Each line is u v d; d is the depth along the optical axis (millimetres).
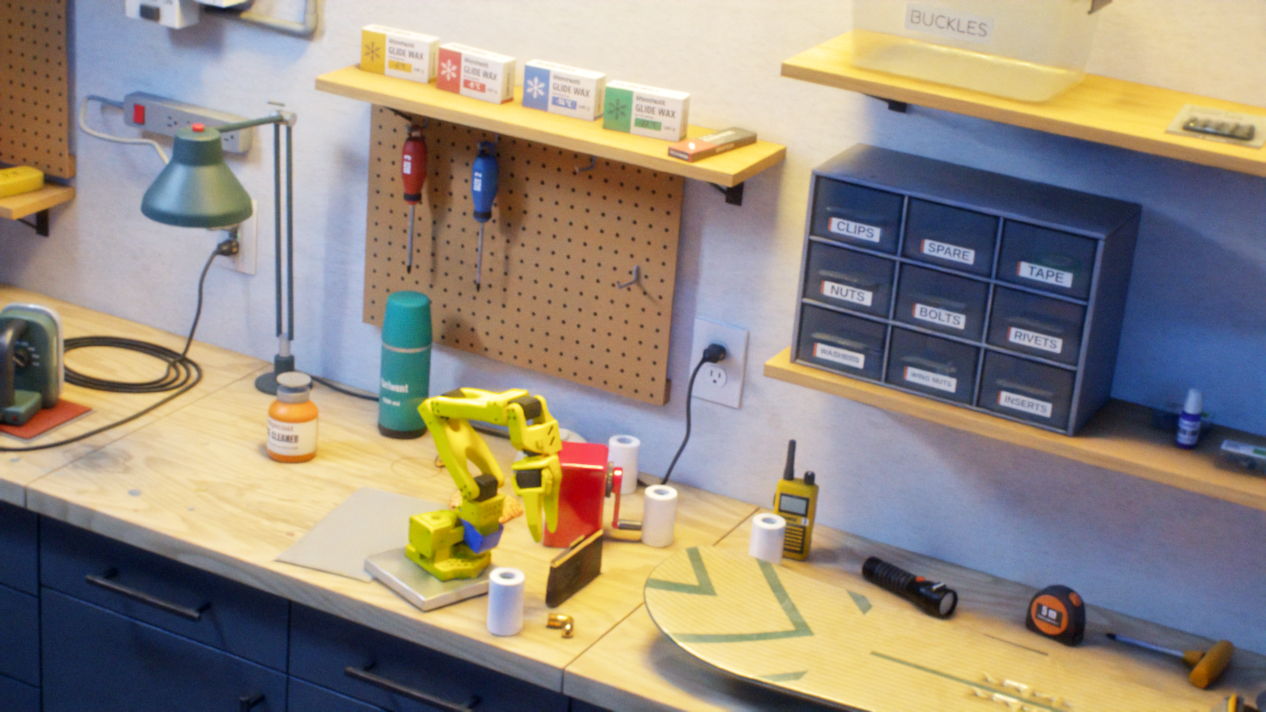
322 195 3568
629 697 2841
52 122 3752
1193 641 3073
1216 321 2956
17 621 3356
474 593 3020
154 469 3307
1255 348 2942
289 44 3513
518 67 3334
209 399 3552
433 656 3003
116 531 3172
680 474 3409
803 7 3097
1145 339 3008
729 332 3293
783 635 2888
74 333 3754
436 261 3473
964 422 2952
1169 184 2932
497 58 3232
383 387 3451
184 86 3633
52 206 3839
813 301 3030
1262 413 2963
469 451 3030
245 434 3443
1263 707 2914
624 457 3332
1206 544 3052
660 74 3228
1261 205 2885
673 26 3197
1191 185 2919
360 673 3016
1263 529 3009
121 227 3781
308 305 3645
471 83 3256
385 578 3030
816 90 3124
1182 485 2838
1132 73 2912
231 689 3193
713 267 3279
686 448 3390
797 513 3173
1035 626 3057
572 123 3183
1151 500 3070
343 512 3219
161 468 3312
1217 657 2982
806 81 2861
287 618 3105
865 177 2955
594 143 3112
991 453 3160
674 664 2905
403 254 3498
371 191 3492
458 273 3461
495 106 3231
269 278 3666
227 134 3572
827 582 3147
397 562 3056
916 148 3080
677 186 3240
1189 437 2899
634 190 3275
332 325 3634
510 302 3432
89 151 3765
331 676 3098
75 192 3806
